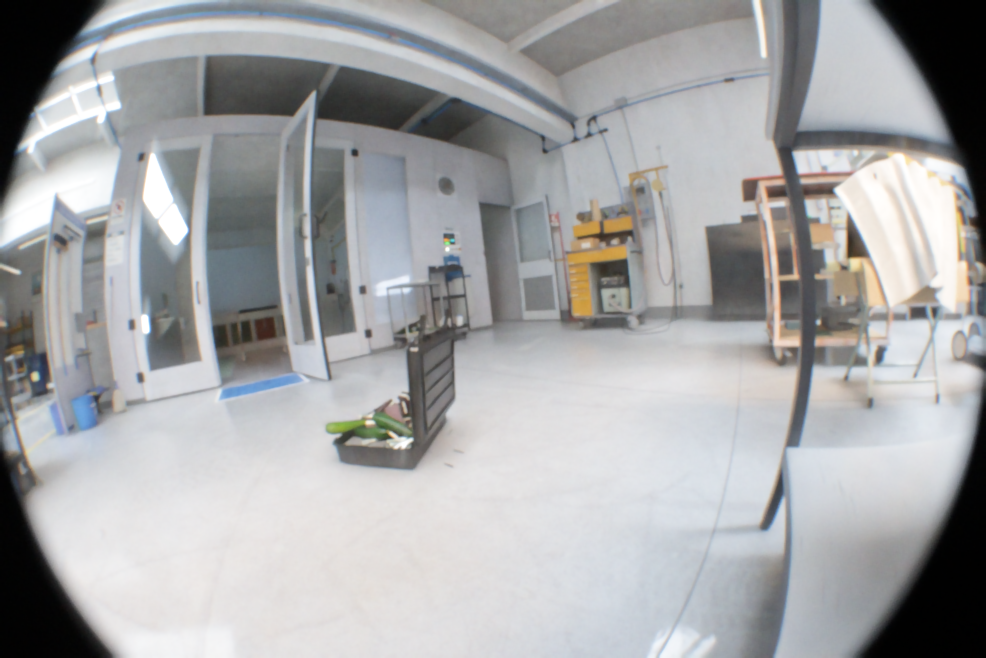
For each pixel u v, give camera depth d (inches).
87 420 32.27
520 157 207.01
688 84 112.75
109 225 51.46
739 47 80.56
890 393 18.71
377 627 14.01
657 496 25.89
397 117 204.82
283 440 48.13
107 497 14.95
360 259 140.26
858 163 50.74
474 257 191.68
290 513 27.26
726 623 8.92
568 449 39.94
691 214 134.11
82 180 51.22
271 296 245.29
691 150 124.89
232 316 209.92
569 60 149.84
